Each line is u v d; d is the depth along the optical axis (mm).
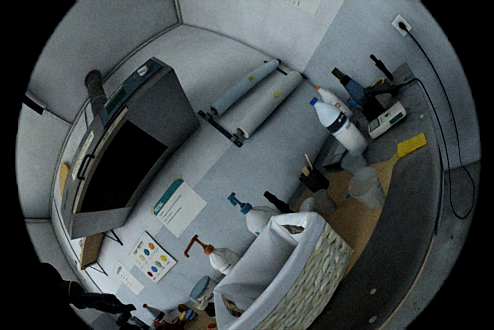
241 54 823
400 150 175
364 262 121
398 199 135
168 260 497
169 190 590
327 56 569
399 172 162
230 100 626
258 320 80
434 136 79
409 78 177
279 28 590
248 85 656
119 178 360
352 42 382
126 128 298
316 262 137
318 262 136
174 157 627
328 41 479
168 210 568
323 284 122
